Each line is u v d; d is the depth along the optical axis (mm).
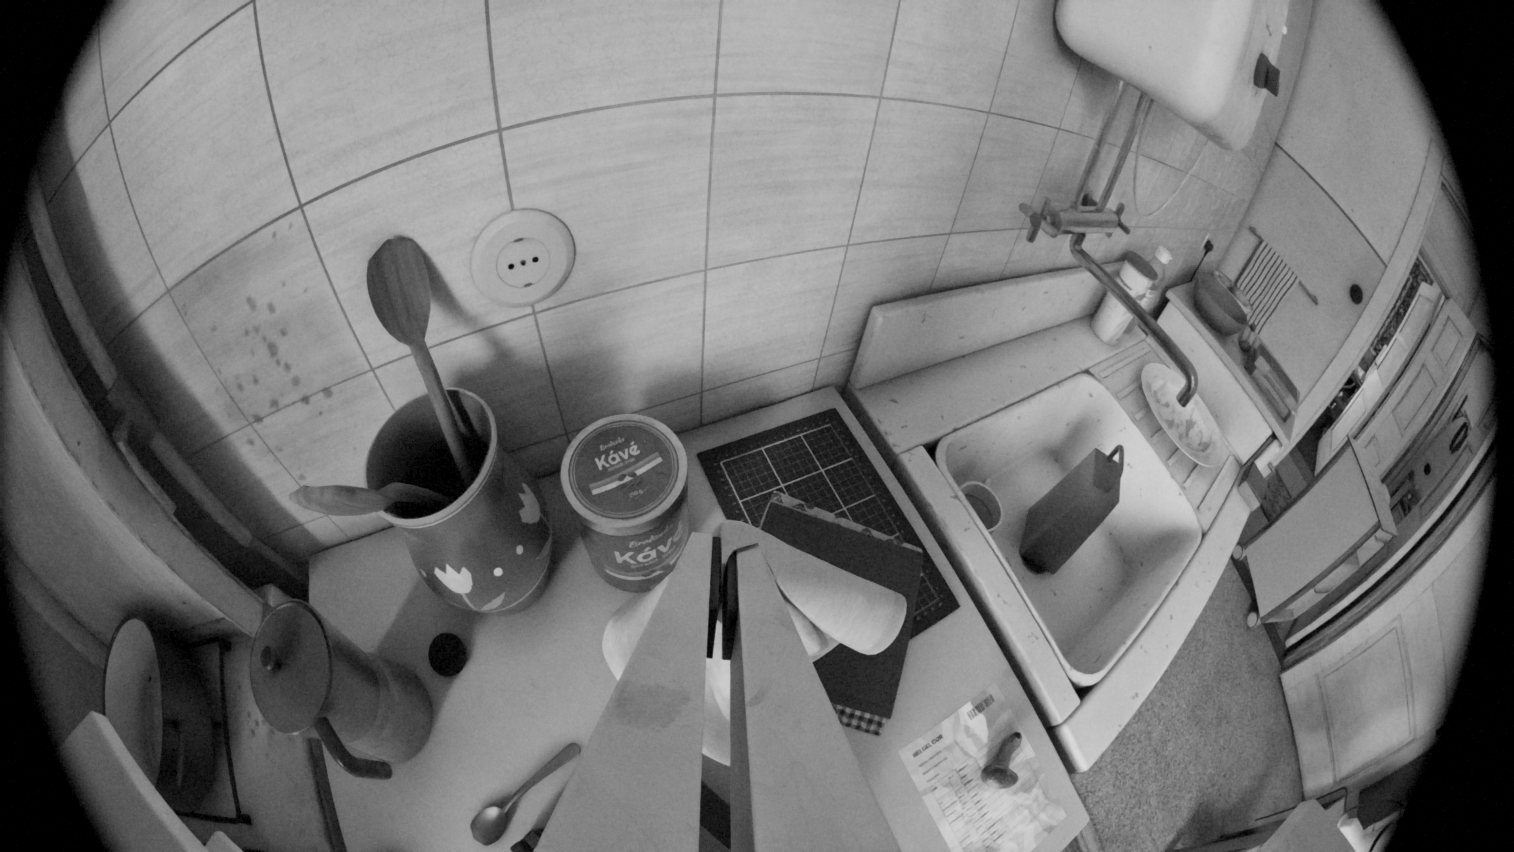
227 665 301
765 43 280
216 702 266
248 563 361
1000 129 417
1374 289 519
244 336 228
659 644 75
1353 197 499
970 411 624
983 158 441
